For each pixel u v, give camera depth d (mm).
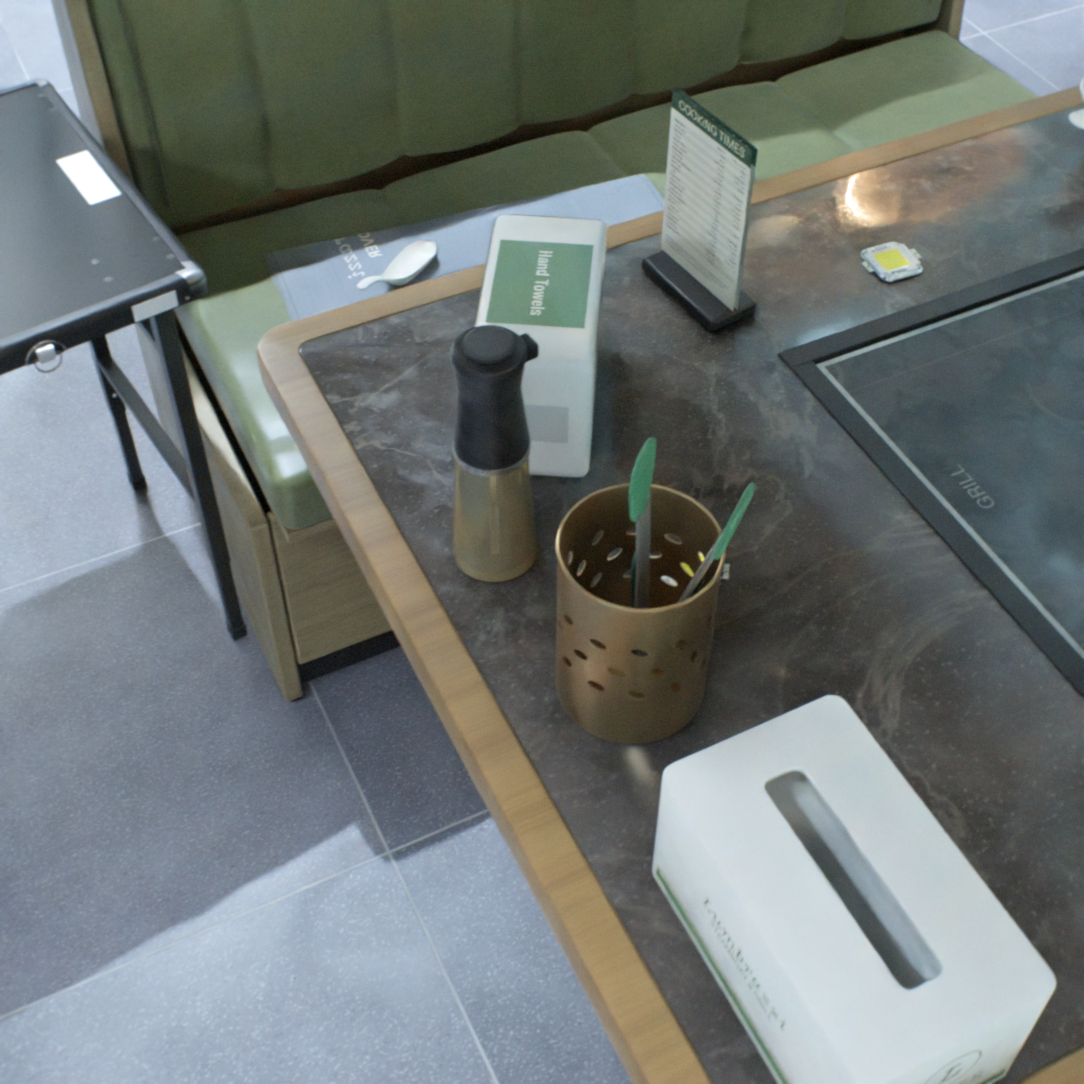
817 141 1960
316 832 1738
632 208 1836
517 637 985
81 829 1738
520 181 1886
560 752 924
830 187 1335
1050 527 1059
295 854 1719
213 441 1702
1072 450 1112
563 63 1912
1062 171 1356
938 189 1335
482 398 902
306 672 1868
